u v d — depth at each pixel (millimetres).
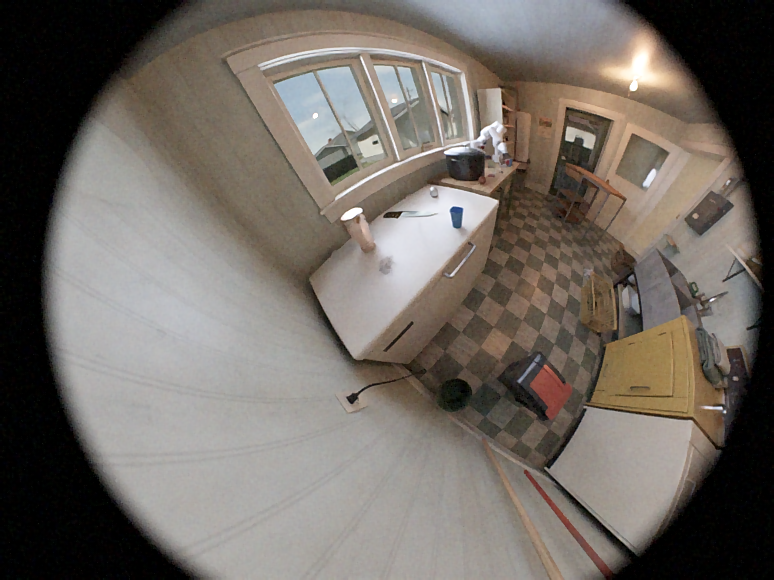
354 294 624
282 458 62
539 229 1499
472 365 1033
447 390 978
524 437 499
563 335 812
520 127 1016
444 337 1237
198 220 130
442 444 352
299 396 201
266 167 364
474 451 375
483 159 770
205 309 109
